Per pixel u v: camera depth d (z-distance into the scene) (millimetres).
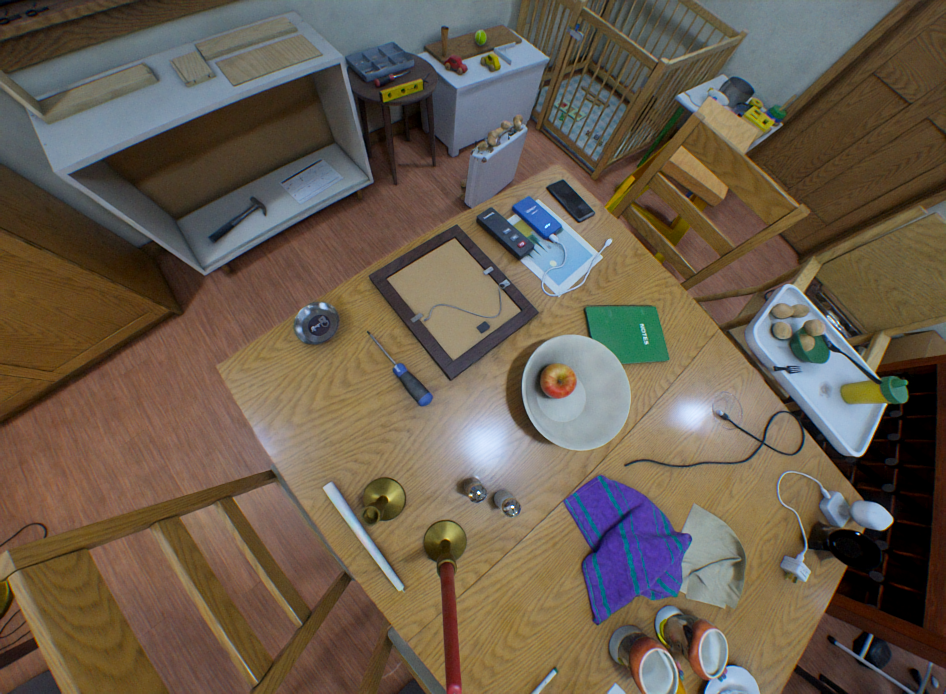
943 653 596
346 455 543
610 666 491
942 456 780
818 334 671
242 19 912
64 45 701
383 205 1594
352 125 1190
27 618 266
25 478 1025
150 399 1179
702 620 466
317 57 897
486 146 1271
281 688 962
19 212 742
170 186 1168
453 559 419
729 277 1778
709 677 414
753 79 1549
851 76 1290
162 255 1364
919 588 778
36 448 1060
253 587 1045
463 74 1363
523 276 693
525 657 481
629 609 523
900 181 1370
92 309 976
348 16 1099
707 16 1469
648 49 1845
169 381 1211
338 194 1421
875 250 741
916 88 1161
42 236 773
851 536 579
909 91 1181
